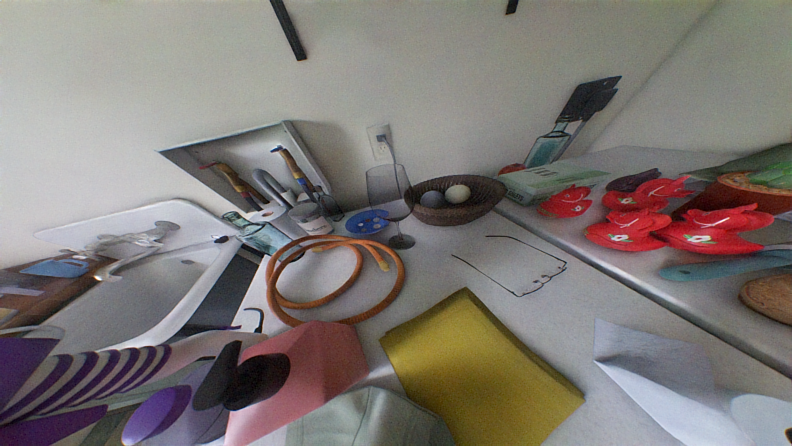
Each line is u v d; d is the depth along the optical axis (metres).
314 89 0.366
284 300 0.304
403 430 0.144
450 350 0.206
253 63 0.317
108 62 0.282
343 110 0.408
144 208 0.480
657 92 0.504
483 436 0.147
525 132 0.568
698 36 0.423
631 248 0.252
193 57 0.297
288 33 0.296
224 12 0.268
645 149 0.525
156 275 0.644
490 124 0.518
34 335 0.417
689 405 0.122
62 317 0.459
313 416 0.182
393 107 0.425
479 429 0.151
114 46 0.271
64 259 0.518
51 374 0.100
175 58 0.294
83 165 0.387
